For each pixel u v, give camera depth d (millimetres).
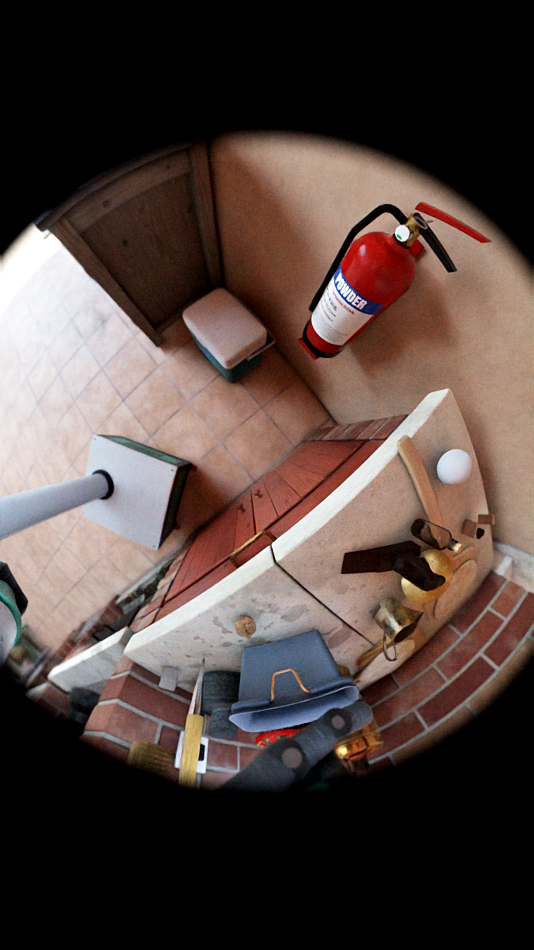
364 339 530
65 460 1006
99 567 1109
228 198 351
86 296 876
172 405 1061
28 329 820
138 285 579
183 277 704
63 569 1074
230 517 847
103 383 990
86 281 853
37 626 1084
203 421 1091
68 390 957
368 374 639
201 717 163
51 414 955
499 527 424
